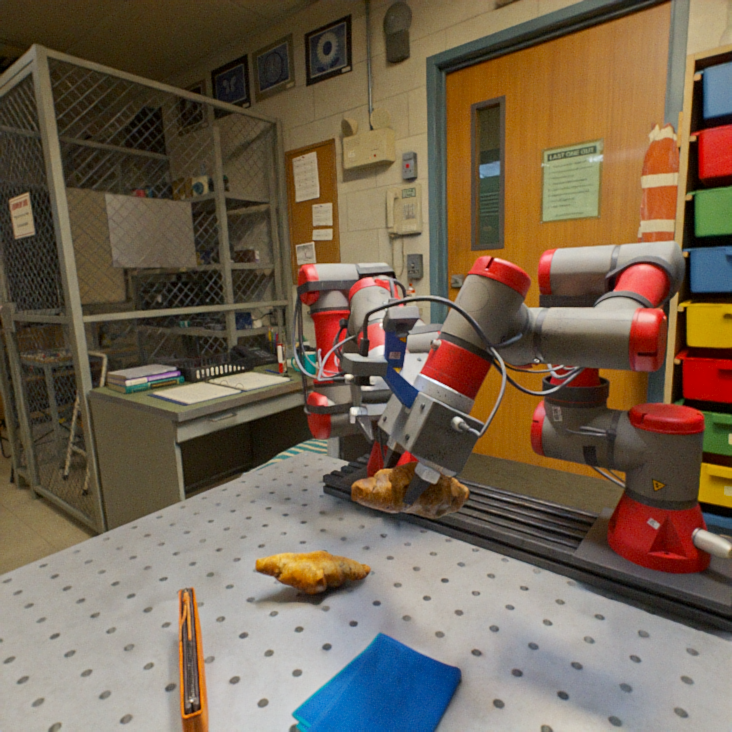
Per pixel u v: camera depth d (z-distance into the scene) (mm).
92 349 3420
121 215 2156
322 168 2653
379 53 2336
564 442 717
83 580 753
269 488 1063
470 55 2080
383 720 485
